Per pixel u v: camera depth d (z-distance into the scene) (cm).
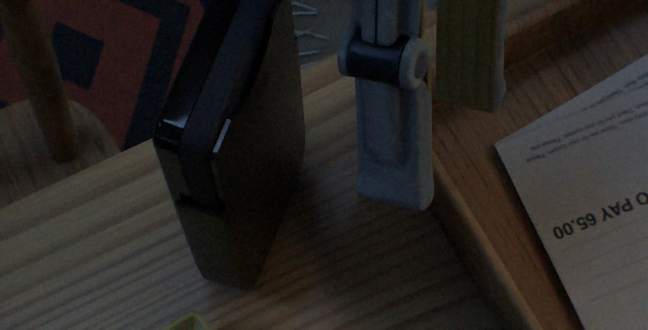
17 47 96.3
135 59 160.3
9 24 94.5
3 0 92.1
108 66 160.1
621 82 77.3
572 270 73.5
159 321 74.0
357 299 74.2
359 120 52.6
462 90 59.1
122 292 74.6
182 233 75.6
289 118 68.8
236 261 67.8
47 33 96.7
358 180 54.2
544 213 74.6
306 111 77.8
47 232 75.8
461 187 75.5
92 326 74.0
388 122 51.5
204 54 58.0
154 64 160.1
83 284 74.8
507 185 75.5
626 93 77.1
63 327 74.0
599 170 75.4
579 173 75.3
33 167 107.9
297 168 75.0
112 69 160.0
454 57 58.4
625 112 76.4
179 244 75.4
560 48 78.1
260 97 61.4
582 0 75.0
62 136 105.1
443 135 76.5
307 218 75.7
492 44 57.4
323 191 76.2
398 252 75.0
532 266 74.0
